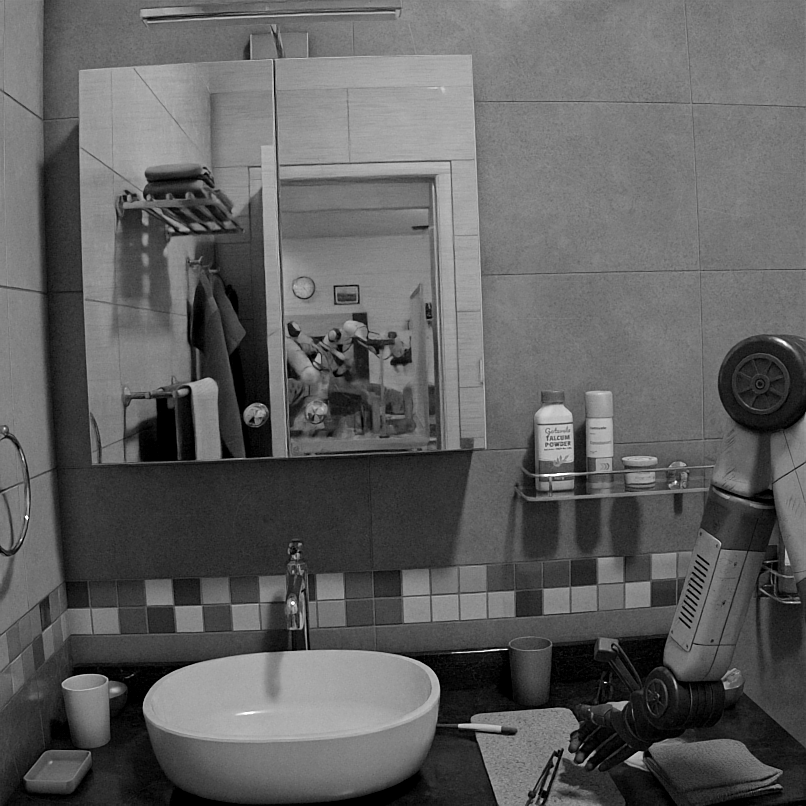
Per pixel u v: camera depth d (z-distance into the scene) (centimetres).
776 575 153.9
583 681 159.7
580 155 156.9
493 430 158.6
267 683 142.5
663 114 157.3
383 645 159.6
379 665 141.3
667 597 162.1
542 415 150.2
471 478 158.9
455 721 145.2
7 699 124.8
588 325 158.6
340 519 158.0
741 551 94.8
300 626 149.0
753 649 163.7
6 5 132.3
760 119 158.4
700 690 99.3
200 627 157.6
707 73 157.4
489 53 155.1
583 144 156.8
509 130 156.0
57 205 152.3
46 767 128.5
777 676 164.3
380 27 153.8
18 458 136.4
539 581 160.6
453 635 160.2
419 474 158.3
